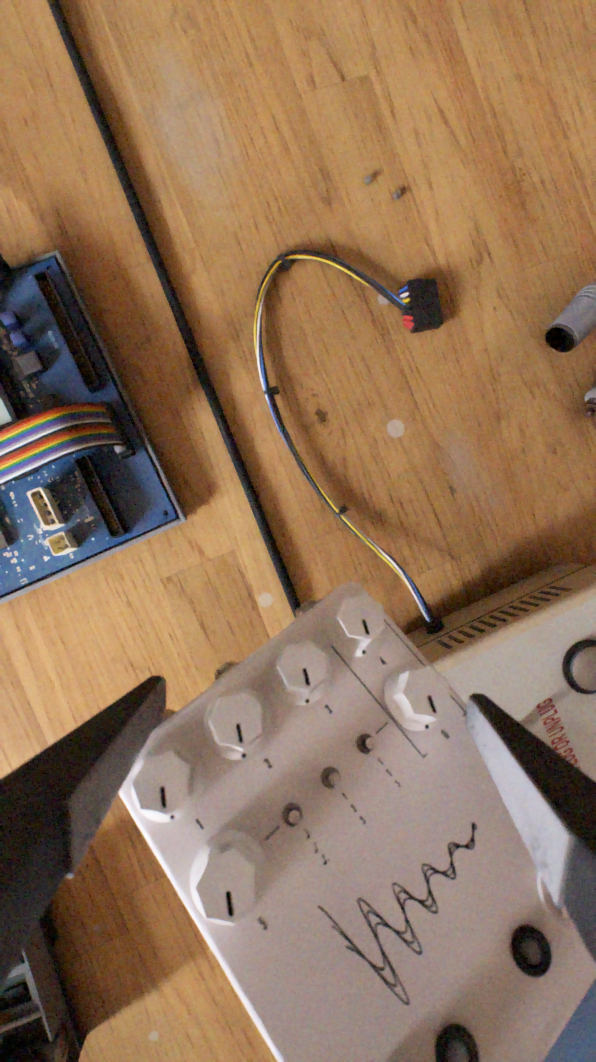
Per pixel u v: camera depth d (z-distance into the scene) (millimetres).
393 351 309
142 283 290
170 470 292
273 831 124
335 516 299
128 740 113
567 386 324
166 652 292
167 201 292
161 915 292
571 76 324
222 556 296
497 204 318
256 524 299
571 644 253
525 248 320
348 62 305
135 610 290
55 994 269
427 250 312
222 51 296
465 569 316
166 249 292
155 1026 292
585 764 255
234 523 297
